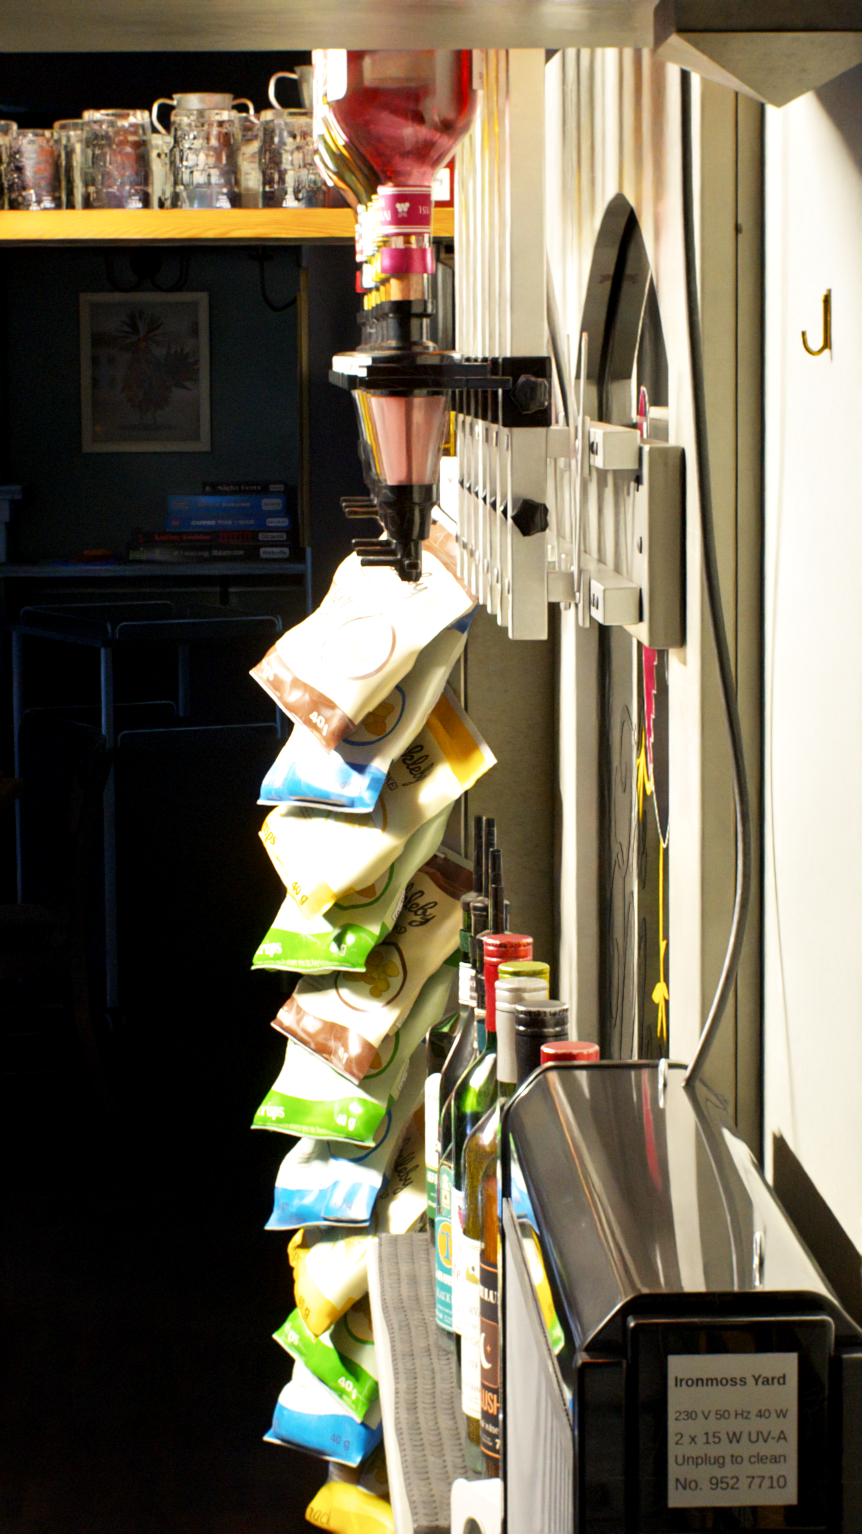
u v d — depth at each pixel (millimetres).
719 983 2014
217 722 11534
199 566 11023
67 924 8987
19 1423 6352
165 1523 5802
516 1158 1879
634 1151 1754
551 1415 1647
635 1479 1470
